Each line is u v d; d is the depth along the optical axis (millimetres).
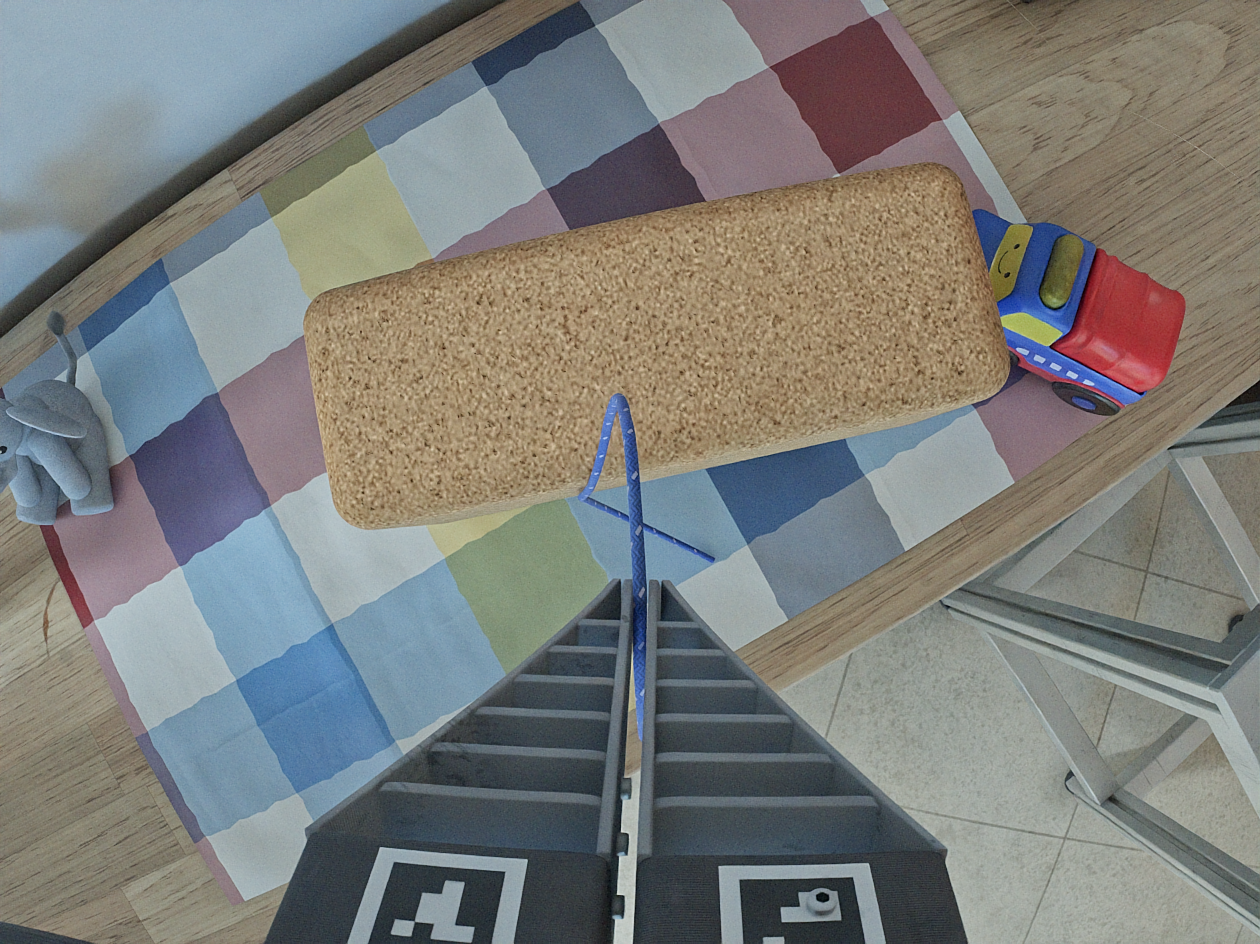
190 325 418
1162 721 1171
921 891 97
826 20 412
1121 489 1056
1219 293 397
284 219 422
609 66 415
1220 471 1183
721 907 97
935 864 102
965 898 1176
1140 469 1056
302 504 414
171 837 412
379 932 92
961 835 1181
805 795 126
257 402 416
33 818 417
